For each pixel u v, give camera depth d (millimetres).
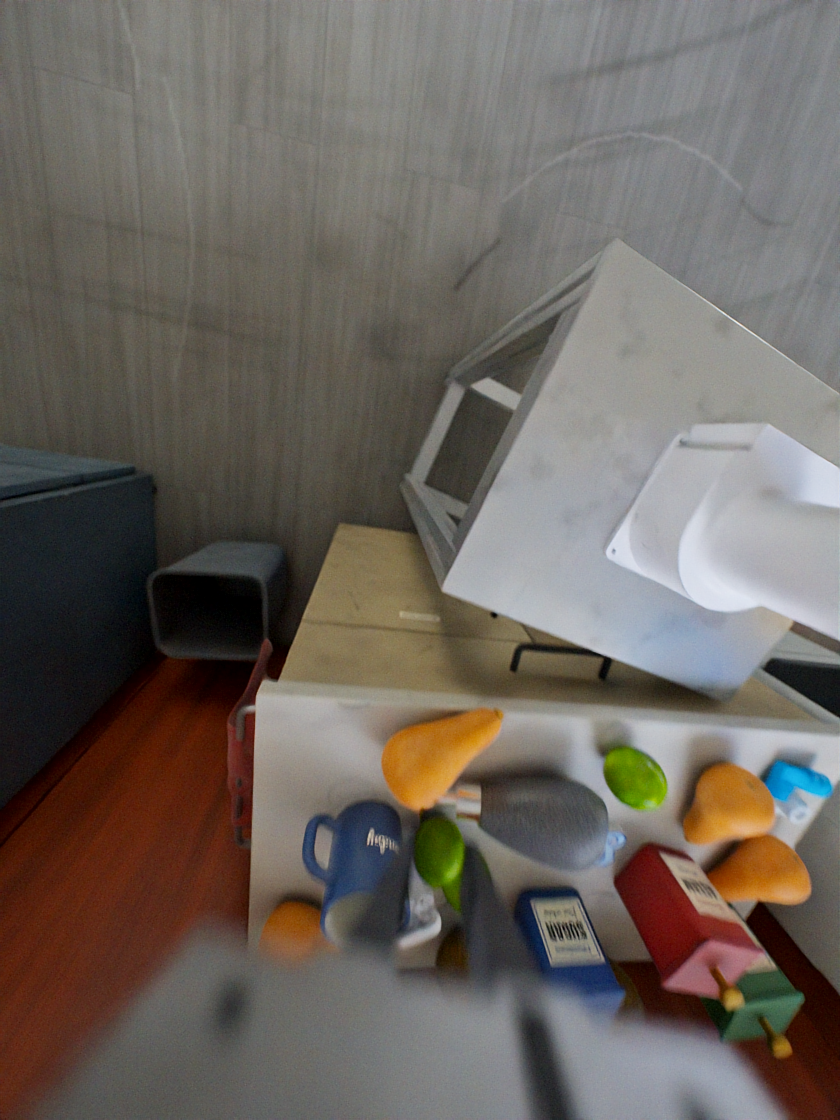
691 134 909
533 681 480
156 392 979
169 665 1081
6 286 880
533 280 977
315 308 952
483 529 383
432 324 988
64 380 952
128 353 946
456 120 859
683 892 436
